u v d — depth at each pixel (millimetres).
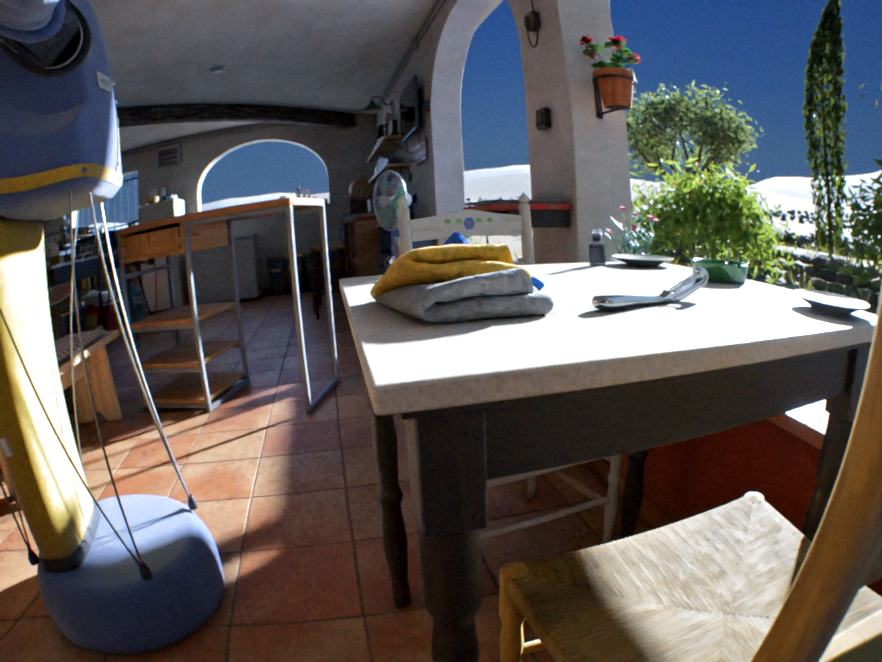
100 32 798
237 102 5006
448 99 3479
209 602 1075
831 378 511
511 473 431
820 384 506
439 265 551
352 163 6816
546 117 1697
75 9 676
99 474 1783
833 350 471
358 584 1233
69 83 707
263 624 1070
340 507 1604
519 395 367
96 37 770
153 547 1051
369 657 980
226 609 1108
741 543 573
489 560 1309
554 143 1714
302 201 2321
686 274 881
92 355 2283
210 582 1098
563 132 1631
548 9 1501
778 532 571
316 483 1762
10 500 1484
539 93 1749
